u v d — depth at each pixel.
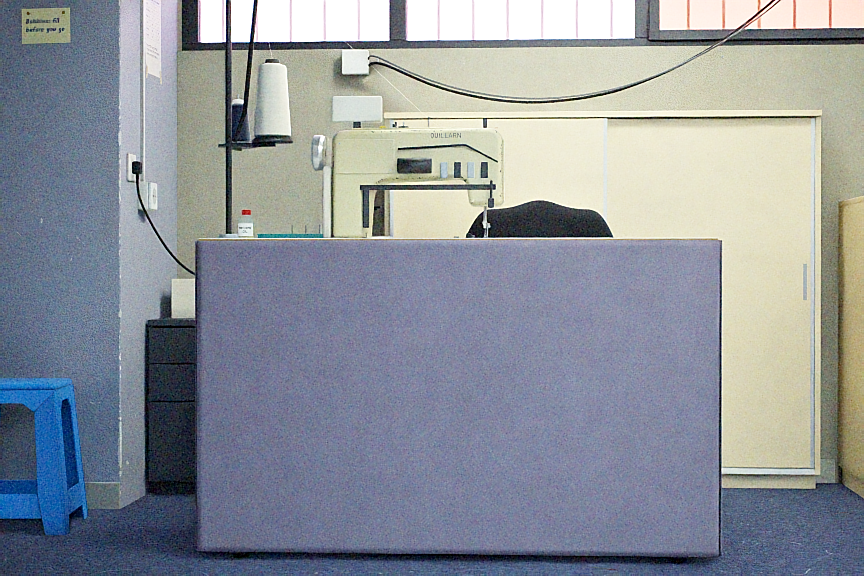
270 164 5.487
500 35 5.527
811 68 5.364
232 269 3.872
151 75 5.142
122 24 4.783
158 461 5.050
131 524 4.464
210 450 3.878
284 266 3.863
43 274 4.778
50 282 4.777
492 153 4.123
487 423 3.835
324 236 4.139
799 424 5.198
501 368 3.831
